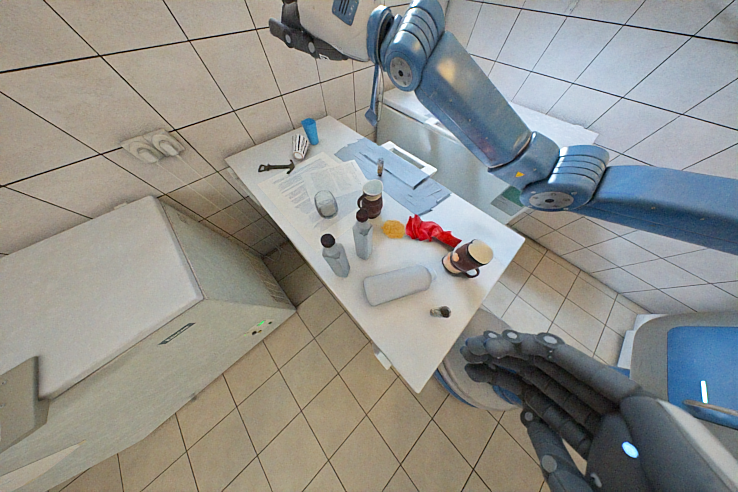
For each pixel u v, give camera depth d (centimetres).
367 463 89.3
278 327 119.9
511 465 89.7
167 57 52.9
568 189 31.2
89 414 51.6
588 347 116.5
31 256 54.1
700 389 25.7
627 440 10.3
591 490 11.8
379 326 44.8
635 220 31.2
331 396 102.2
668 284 111.8
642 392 10.7
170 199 76.7
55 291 49.0
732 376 24.3
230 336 79.5
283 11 29.5
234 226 107.8
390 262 53.8
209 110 66.6
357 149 82.3
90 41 43.9
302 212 63.1
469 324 97.3
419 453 91.3
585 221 122.6
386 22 25.6
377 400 101.6
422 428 96.0
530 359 17.5
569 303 130.7
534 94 103.1
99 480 85.3
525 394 18.4
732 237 26.1
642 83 77.7
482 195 103.4
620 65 78.8
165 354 57.0
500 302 130.3
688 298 109.1
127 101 53.2
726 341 26.5
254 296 80.8
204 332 63.6
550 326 122.8
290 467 88.3
